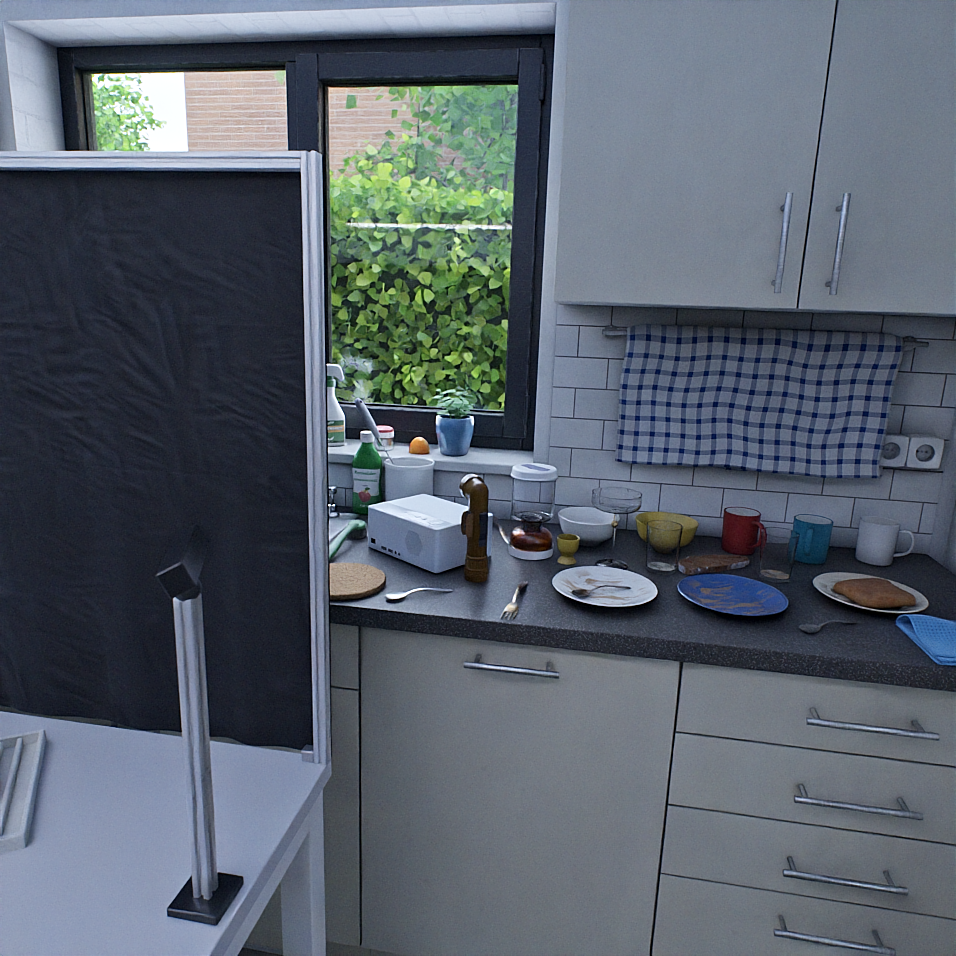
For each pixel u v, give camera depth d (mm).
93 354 984
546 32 1724
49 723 1111
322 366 915
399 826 1386
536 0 1562
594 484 1767
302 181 856
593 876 1335
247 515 991
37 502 1051
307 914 1048
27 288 979
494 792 1332
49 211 952
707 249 1287
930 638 1201
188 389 969
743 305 1297
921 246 1228
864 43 1178
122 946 733
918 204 1215
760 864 1271
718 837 1273
